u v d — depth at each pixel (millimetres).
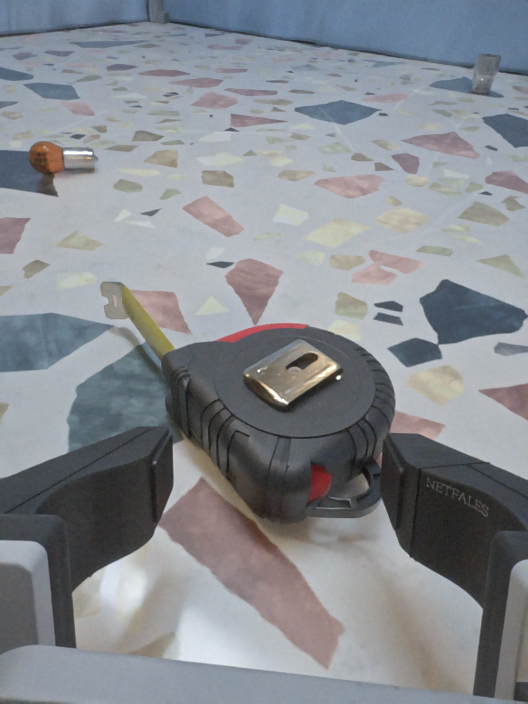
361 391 165
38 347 220
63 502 98
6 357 214
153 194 353
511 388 211
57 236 300
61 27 891
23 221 313
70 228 308
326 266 284
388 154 437
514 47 722
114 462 109
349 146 451
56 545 65
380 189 375
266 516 151
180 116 504
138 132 459
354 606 139
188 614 136
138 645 130
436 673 128
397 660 130
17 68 638
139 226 314
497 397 206
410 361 222
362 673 127
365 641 133
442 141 471
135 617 135
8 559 59
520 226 334
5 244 290
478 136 487
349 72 699
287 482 140
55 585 65
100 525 107
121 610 136
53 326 232
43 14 845
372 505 148
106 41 814
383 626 136
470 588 102
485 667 67
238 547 152
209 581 143
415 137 478
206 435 163
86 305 246
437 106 571
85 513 104
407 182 388
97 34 862
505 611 61
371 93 609
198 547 151
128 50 763
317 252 296
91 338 226
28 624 60
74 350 219
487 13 718
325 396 163
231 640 132
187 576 144
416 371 217
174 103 541
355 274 278
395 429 191
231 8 930
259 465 143
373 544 154
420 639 134
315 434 150
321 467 147
